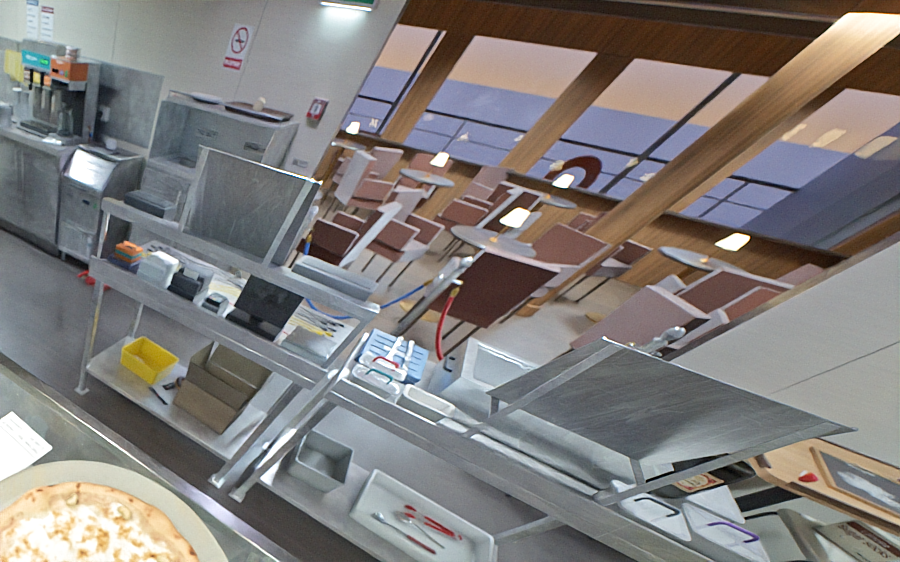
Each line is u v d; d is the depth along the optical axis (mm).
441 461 2418
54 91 2947
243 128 2542
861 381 1635
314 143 2357
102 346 2814
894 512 1431
